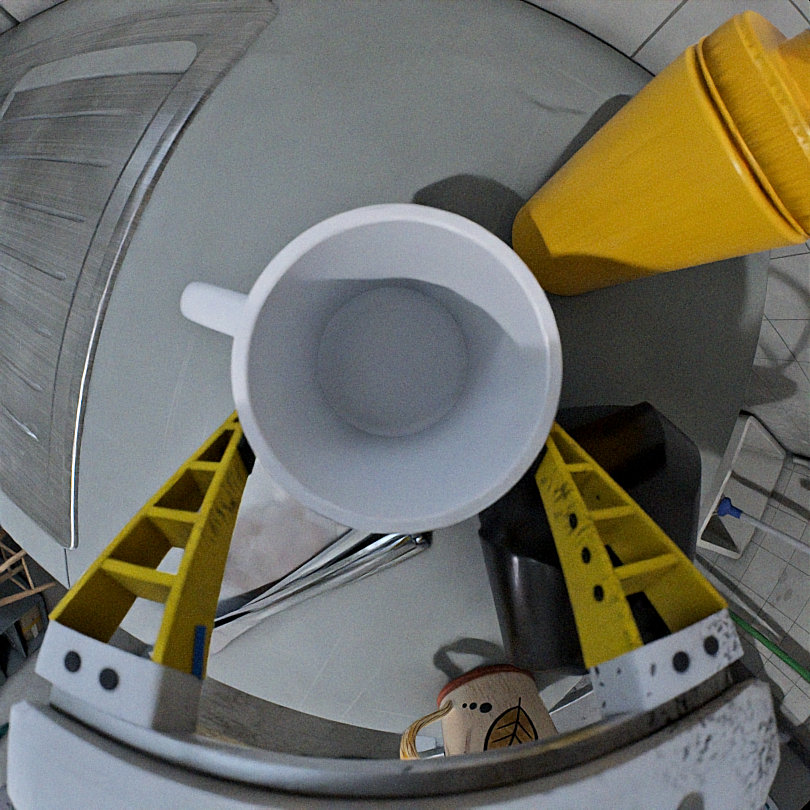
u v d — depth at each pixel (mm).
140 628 202
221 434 83
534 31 144
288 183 161
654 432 103
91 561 191
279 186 161
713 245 62
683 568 53
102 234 156
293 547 191
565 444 87
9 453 179
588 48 146
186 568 52
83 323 164
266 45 142
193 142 153
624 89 152
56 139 141
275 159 158
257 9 131
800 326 278
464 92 155
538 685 221
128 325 168
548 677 220
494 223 168
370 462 126
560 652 107
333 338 168
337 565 183
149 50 132
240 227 164
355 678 211
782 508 676
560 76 152
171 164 154
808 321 255
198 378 175
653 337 180
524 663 119
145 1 115
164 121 146
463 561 196
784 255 212
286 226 165
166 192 157
